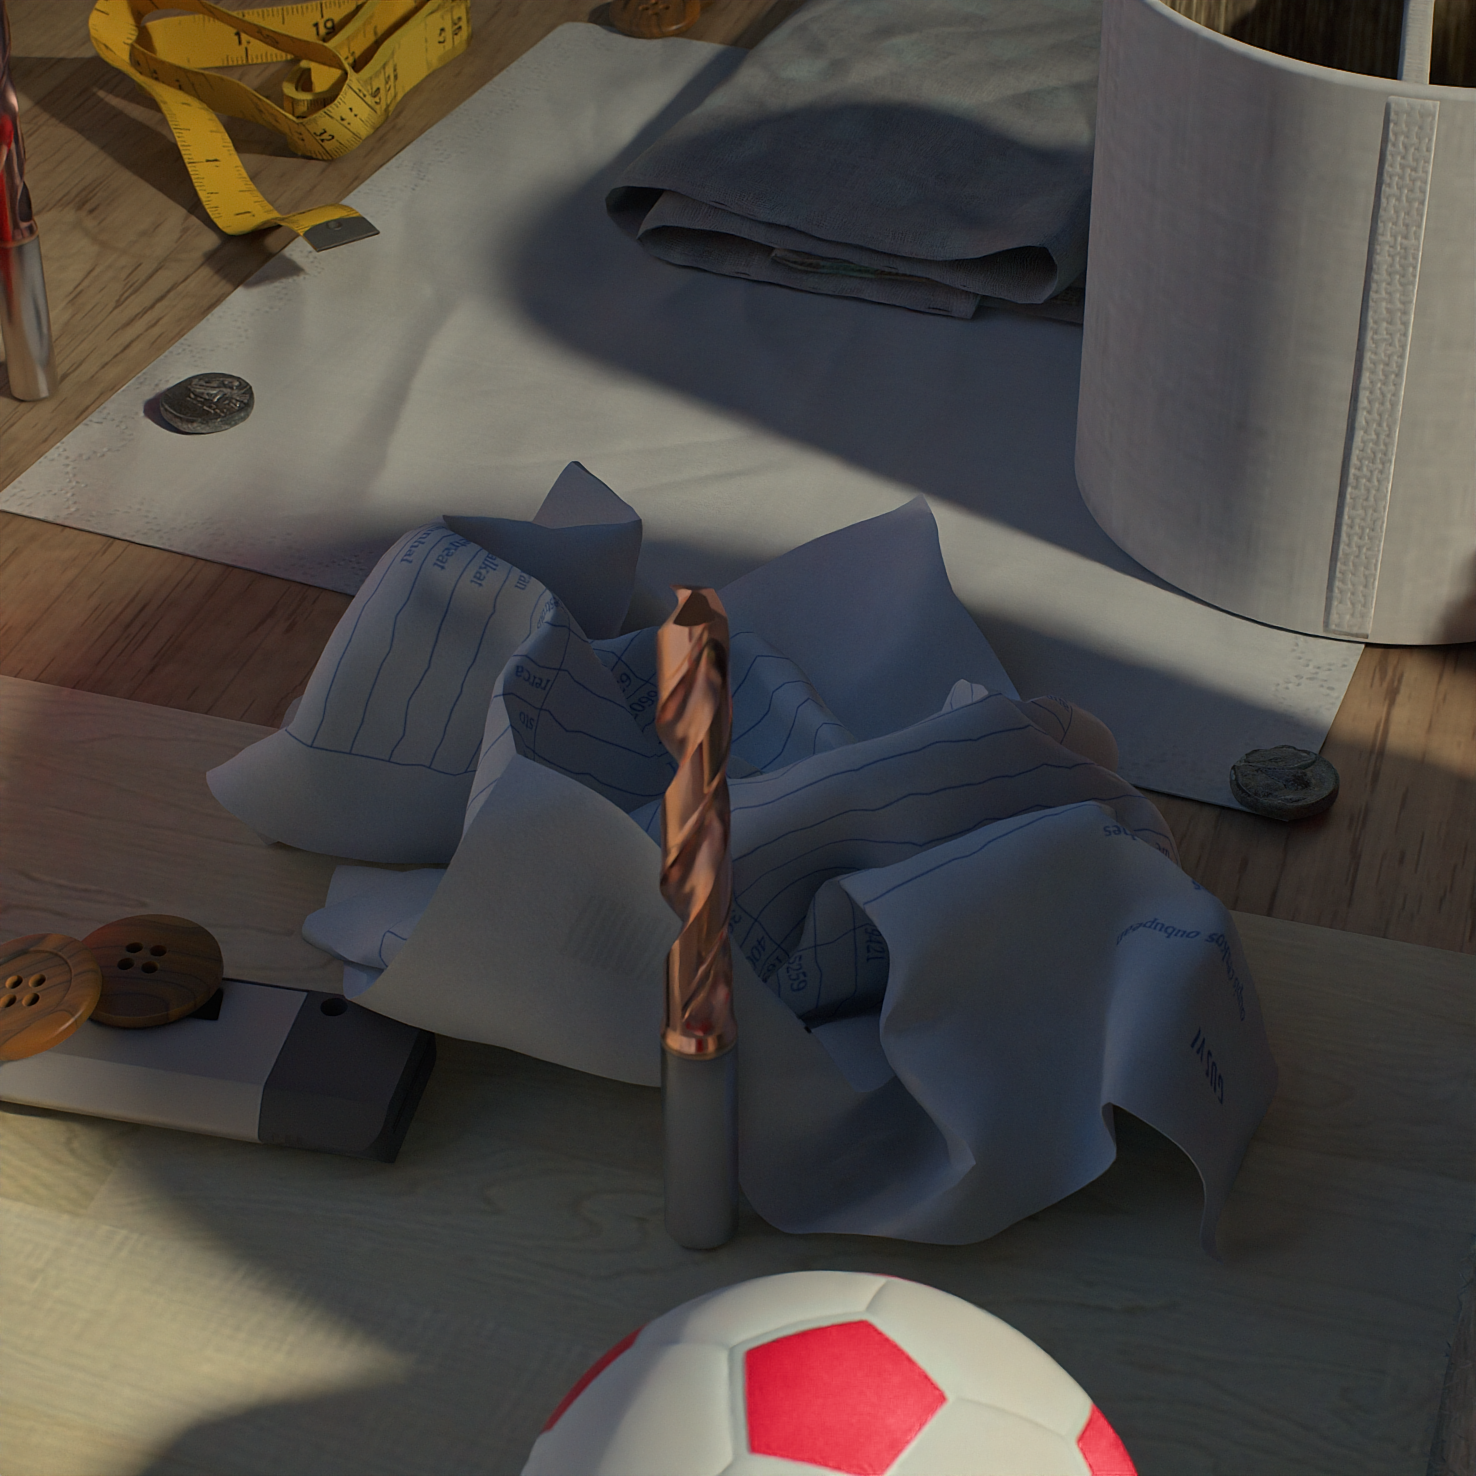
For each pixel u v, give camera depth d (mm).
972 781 399
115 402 576
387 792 437
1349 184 457
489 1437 365
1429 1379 371
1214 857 461
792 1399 281
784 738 439
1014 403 574
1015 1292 385
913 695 483
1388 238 459
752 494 547
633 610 487
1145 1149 407
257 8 744
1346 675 499
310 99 661
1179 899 393
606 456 558
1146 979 383
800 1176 399
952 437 564
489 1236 394
